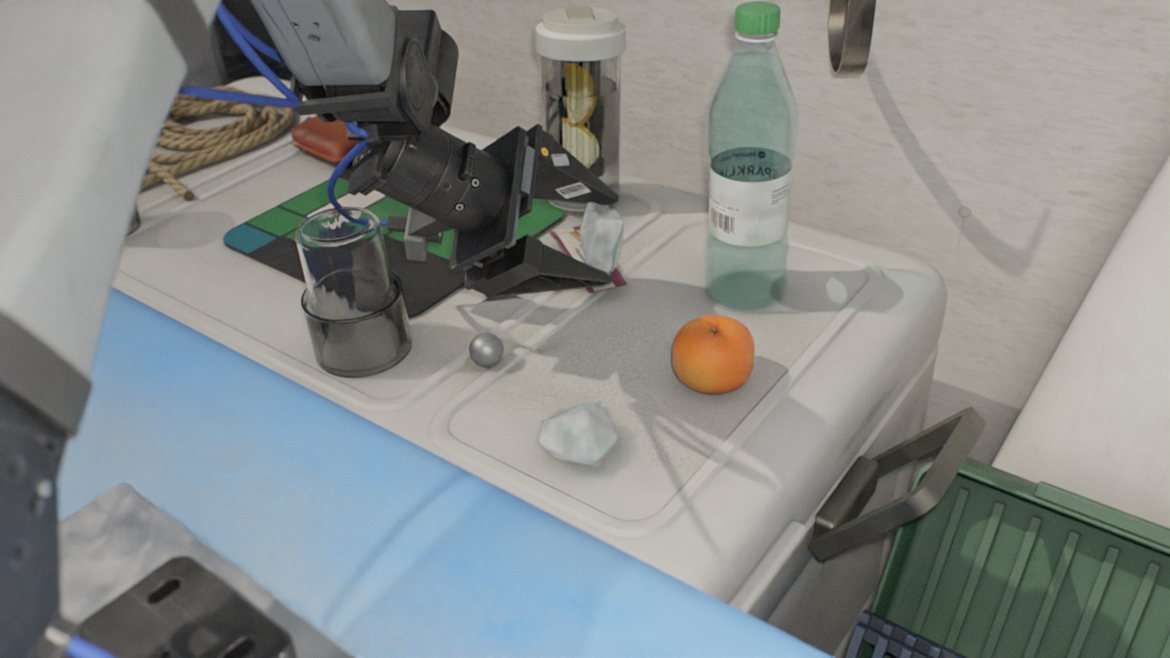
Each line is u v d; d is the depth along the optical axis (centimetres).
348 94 61.8
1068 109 84.7
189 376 53.0
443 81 72.6
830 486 75.0
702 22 102.5
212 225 101.2
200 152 113.7
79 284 30.2
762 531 65.5
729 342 72.0
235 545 42.7
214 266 94.3
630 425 72.2
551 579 40.3
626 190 102.0
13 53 32.6
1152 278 71.9
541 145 77.2
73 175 30.1
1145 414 72.0
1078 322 77.3
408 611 39.3
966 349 102.6
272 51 60.5
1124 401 72.7
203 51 37.1
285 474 46.3
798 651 37.0
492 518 43.3
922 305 83.8
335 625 38.9
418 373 78.7
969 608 78.7
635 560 41.2
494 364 78.1
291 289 90.2
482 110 128.8
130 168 32.8
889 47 91.7
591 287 85.5
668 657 36.9
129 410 50.9
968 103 89.8
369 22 56.0
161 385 52.5
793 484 68.2
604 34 89.2
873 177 99.4
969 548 78.6
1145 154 82.7
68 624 29.2
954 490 79.1
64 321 29.5
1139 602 71.8
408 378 78.3
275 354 81.4
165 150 117.5
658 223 96.5
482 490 44.9
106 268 31.6
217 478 46.3
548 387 76.4
